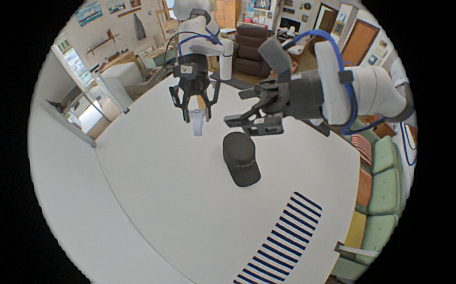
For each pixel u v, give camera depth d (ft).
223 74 2.902
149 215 1.559
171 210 1.627
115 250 0.729
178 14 0.672
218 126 2.414
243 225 1.516
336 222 1.332
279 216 1.546
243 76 7.775
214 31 1.751
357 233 1.525
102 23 3.846
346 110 0.249
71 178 0.908
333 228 1.288
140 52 8.028
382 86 0.195
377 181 2.127
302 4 6.350
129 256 0.808
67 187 0.744
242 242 1.382
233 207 1.662
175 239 1.394
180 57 0.630
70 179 0.877
